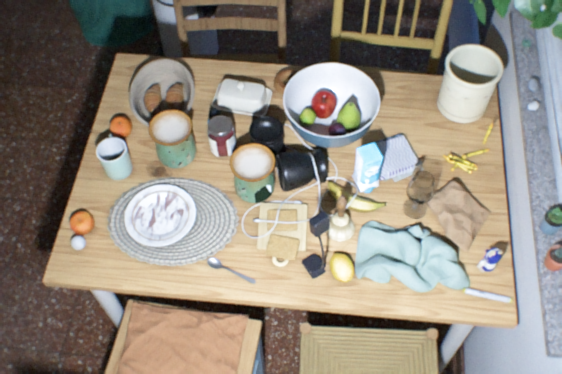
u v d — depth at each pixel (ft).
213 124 5.895
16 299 8.052
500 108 6.611
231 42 10.324
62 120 9.532
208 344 6.068
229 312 7.931
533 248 5.210
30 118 9.558
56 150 9.247
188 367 5.949
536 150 5.233
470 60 6.253
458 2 10.727
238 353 6.071
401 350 6.149
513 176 5.944
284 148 6.150
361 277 5.419
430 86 6.585
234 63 6.781
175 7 7.511
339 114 6.094
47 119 9.545
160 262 5.548
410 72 8.057
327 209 5.837
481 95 5.985
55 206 8.756
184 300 8.020
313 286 5.445
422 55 10.130
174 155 5.912
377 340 6.202
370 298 5.382
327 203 5.871
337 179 6.006
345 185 5.970
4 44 10.357
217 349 6.047
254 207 5.857
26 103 9.710
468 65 6.312
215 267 5.537
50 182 8.961
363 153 5.557
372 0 10.794
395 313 5.311
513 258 5.737
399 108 6.439
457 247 5.622
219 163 6.115
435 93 6.536
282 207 5.793
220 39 10.361
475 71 6.346
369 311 5.324
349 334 6.231
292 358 7.621
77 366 7.600
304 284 5.455
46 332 7.823
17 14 10.714
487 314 5.297
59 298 8.053
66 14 10.701
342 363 6.081
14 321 7.901
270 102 6.499
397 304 5.352
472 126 6.311
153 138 5.765
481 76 6.340
